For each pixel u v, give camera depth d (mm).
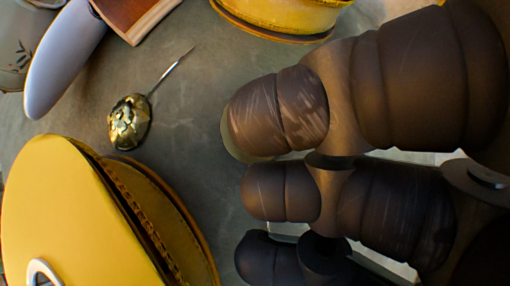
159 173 69
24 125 51
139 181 52
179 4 99
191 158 74
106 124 70
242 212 71
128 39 77
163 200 56
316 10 77
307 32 95
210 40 92
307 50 101
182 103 80
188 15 96
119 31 73
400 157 94
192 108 80
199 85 83
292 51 99
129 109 65
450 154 157
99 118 70
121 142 64
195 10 98
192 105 80
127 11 72
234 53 92
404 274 69
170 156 72
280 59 95
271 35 97
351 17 129
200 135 77
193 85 83
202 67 86
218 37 94
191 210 68
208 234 66
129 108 65
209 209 69
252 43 96
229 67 89
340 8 83
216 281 58
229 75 87
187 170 72
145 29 83
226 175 74
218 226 68
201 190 71
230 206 71
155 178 66
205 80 85
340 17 124
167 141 74
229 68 88
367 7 136
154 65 83
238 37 96
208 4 102
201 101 81
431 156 104
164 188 66
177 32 91
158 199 53
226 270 63
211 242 65
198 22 95
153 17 85
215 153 76
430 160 102
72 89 70
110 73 77
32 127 54
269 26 92
